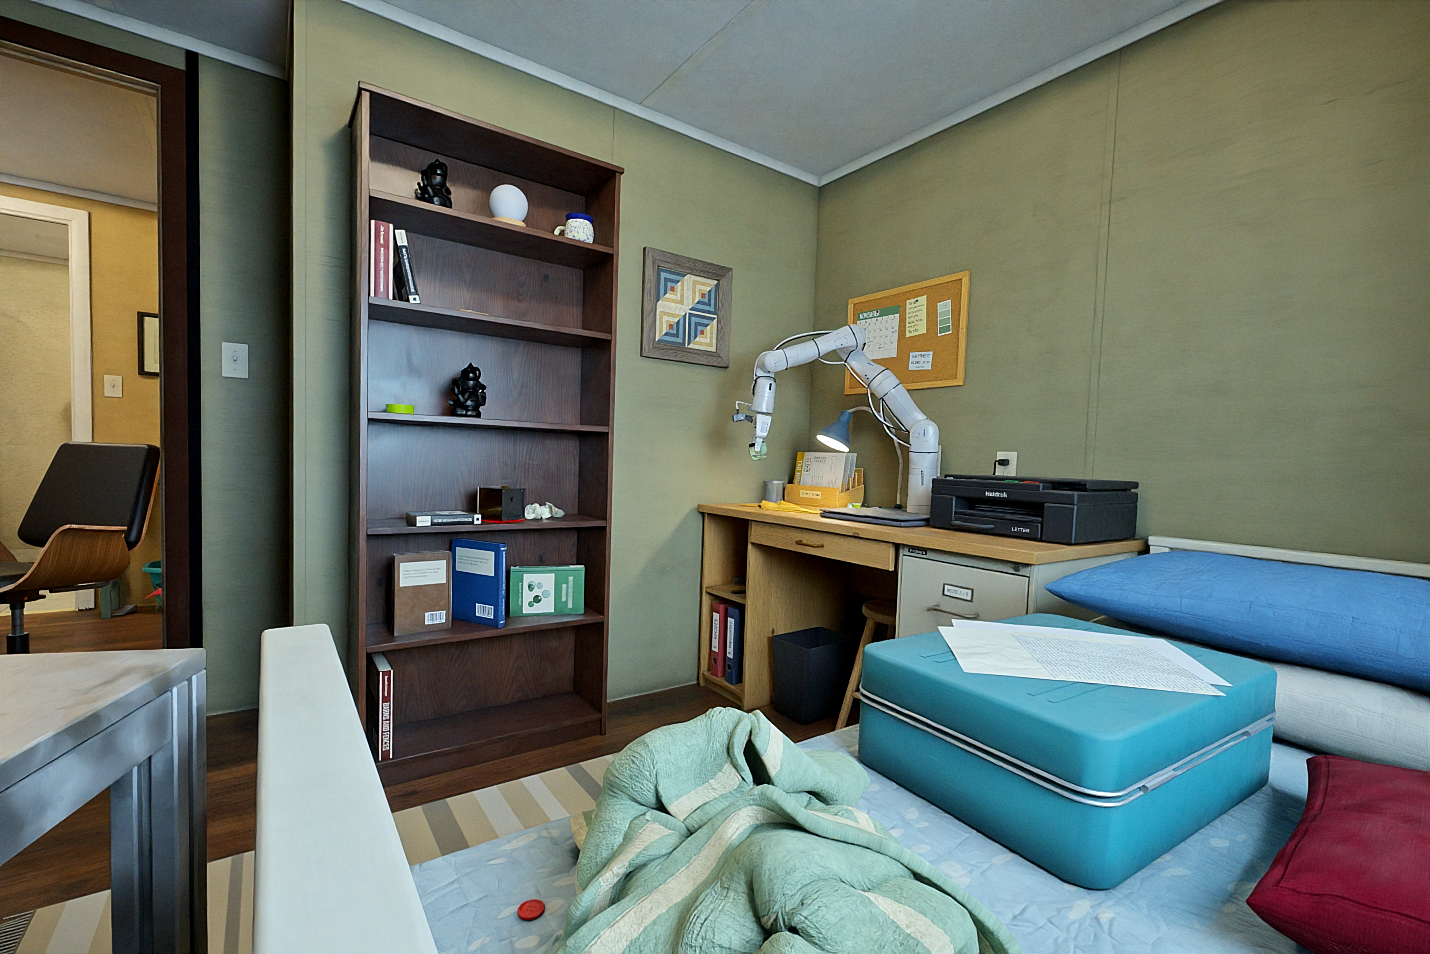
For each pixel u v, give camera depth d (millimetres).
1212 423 1651
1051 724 624
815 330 2844
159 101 1961
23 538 2219
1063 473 1960
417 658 1958
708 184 2483
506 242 1927
